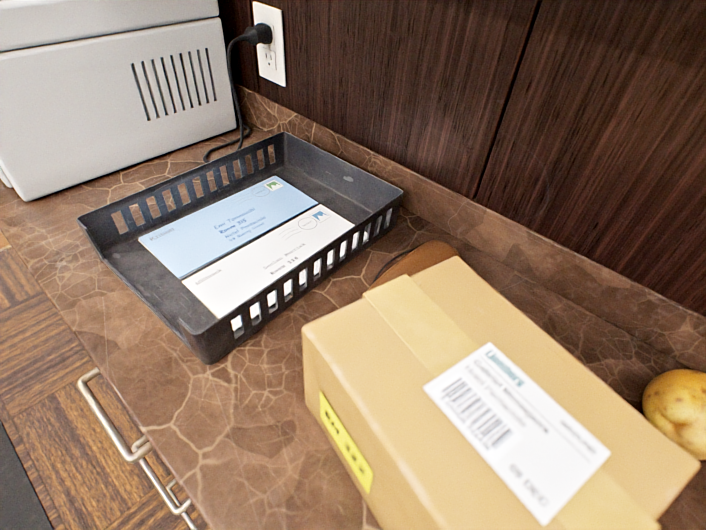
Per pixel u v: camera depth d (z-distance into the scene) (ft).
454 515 0.736
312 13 1.902
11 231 1.830
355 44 1.820
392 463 0.819
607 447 0.843
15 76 1.683
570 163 1.434
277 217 1.970
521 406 0.895
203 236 1.839
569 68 1.294
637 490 0.785
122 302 1.577
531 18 1.301
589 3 1.179
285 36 2.098
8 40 1.611
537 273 1.759
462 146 1.699
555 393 0.926
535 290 1.755
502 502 0.756
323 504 1.114
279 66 2.215
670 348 1.519
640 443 0.853
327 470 1.178
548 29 1.281
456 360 0.973
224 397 1.321
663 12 1.082
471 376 0.943
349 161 2.240
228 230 1.879
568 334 1.591
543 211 1.593
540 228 1.637
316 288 1.689
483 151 1.644
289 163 2.330
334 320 1.040
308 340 1.015
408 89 1.744
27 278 5.479
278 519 1.082
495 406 0.892
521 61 1.414
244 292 1.612
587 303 1.664
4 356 4.623
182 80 2.206
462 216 1.888
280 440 1.232
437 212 1.981
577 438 0.850
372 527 1.082
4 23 1.577
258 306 1.433
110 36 1.863
